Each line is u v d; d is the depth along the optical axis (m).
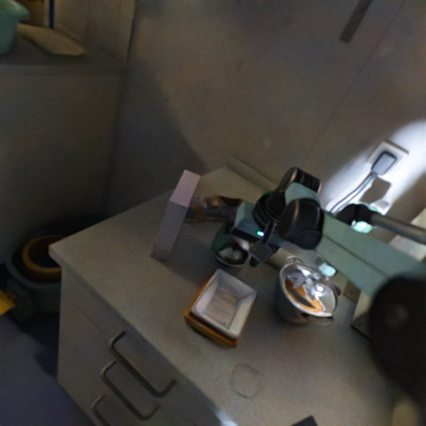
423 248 0.544
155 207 0.698
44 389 1.009
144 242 0.604
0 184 0.951
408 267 0.207
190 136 1.029
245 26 0.795
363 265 0.254
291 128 0.832
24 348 1.079
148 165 1.195
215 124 0.958
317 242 0.351
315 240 0.352
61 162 1.091
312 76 0.754
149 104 1.073
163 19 0.916
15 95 0.823
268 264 0.684
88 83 0.981
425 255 0.520
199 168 1.061
